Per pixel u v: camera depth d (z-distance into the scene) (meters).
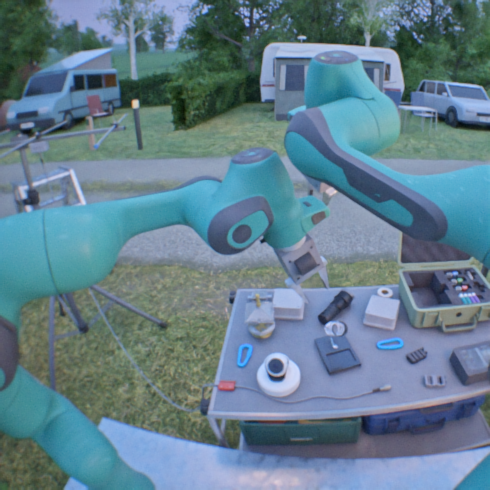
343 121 0.400
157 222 0.462
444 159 5.468
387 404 0.665
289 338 0.864
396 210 0.340
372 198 0.355
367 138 0.420
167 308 1.690
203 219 0.436
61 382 1.041
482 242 0.308
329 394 0.690
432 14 24.454
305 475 0.620
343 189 0.388
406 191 0.326
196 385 1.220
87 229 0.301
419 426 0.921
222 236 0.429
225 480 0.579
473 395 0.686
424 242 1.095
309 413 0.635
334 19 25.316
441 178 0.329
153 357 1.327
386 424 0.853
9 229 0.239
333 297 1.056
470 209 0.307
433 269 1.089
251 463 0.636
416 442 0.877
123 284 1.834
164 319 1.600
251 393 0.673
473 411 0.940
